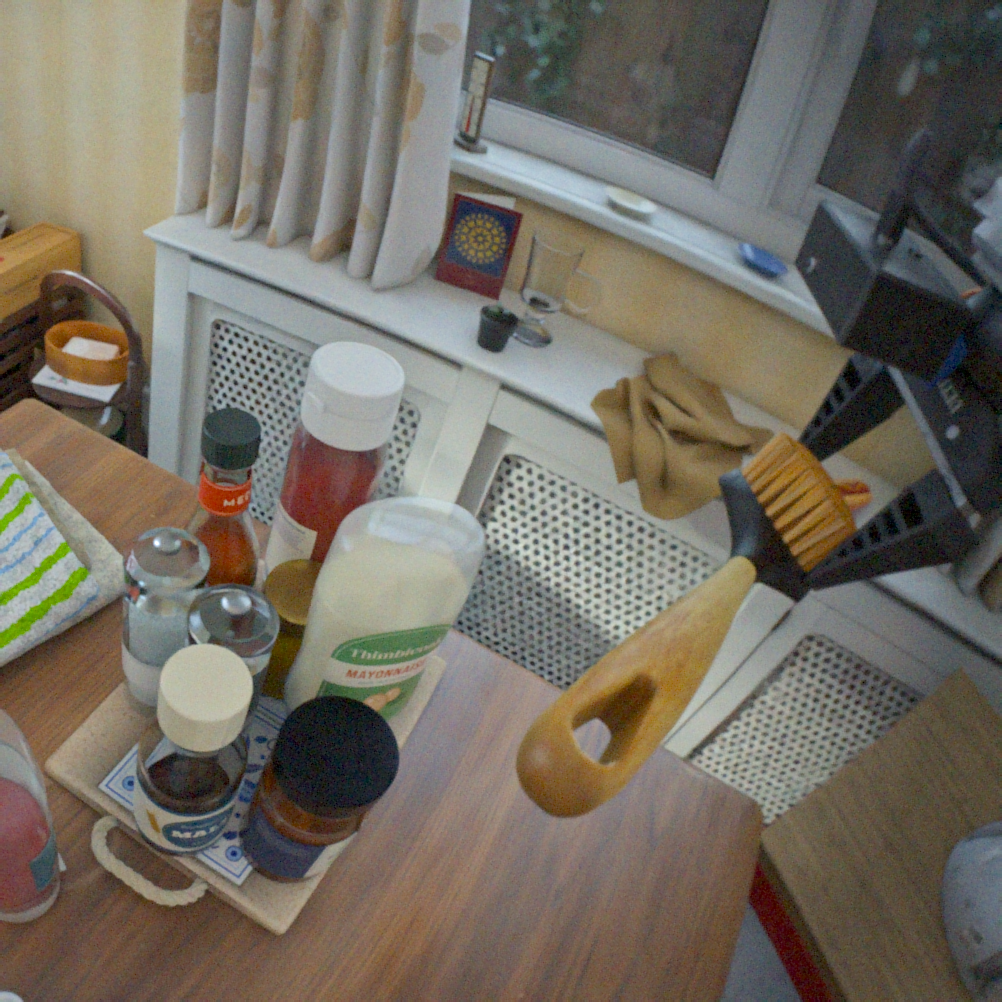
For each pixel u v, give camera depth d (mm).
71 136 1501
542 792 163
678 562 888
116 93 1366
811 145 742
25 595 505
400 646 345
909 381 204
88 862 427
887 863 393
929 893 362
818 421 265
